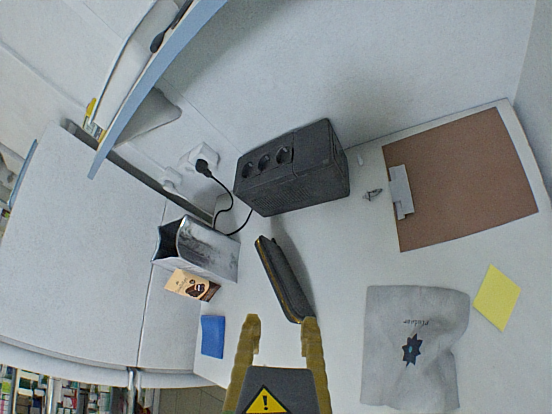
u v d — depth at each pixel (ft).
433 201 1.271
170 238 2.127
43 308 1.277
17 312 1.065
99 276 1.811
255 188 1.741
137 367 2.053
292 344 1.569
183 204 3.212
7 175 3.350
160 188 2.872
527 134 0.961
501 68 0.926
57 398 9.067
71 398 3.836
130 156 2.299
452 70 1.090
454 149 1.260
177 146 2.108
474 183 1.108
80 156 1.792
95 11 0.977
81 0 0.895
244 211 2.420
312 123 1.578
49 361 1.208
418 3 0.856
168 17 0.850
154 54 0.719
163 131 1.935
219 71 1.407
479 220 1.029
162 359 2.200
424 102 1.354
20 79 1.265
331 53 1.223
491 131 1.092
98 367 1.605
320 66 1.308
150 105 1.475
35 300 1.228
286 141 1.678
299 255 1.817
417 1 0.850
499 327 0.771
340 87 1.413
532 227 0.778
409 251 1.289
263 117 1.728
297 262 1.805
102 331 1.715
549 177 0.771
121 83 0.819
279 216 2.094
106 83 0.812
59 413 3.401
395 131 1.641
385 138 1.668
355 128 1.696
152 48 0.663
